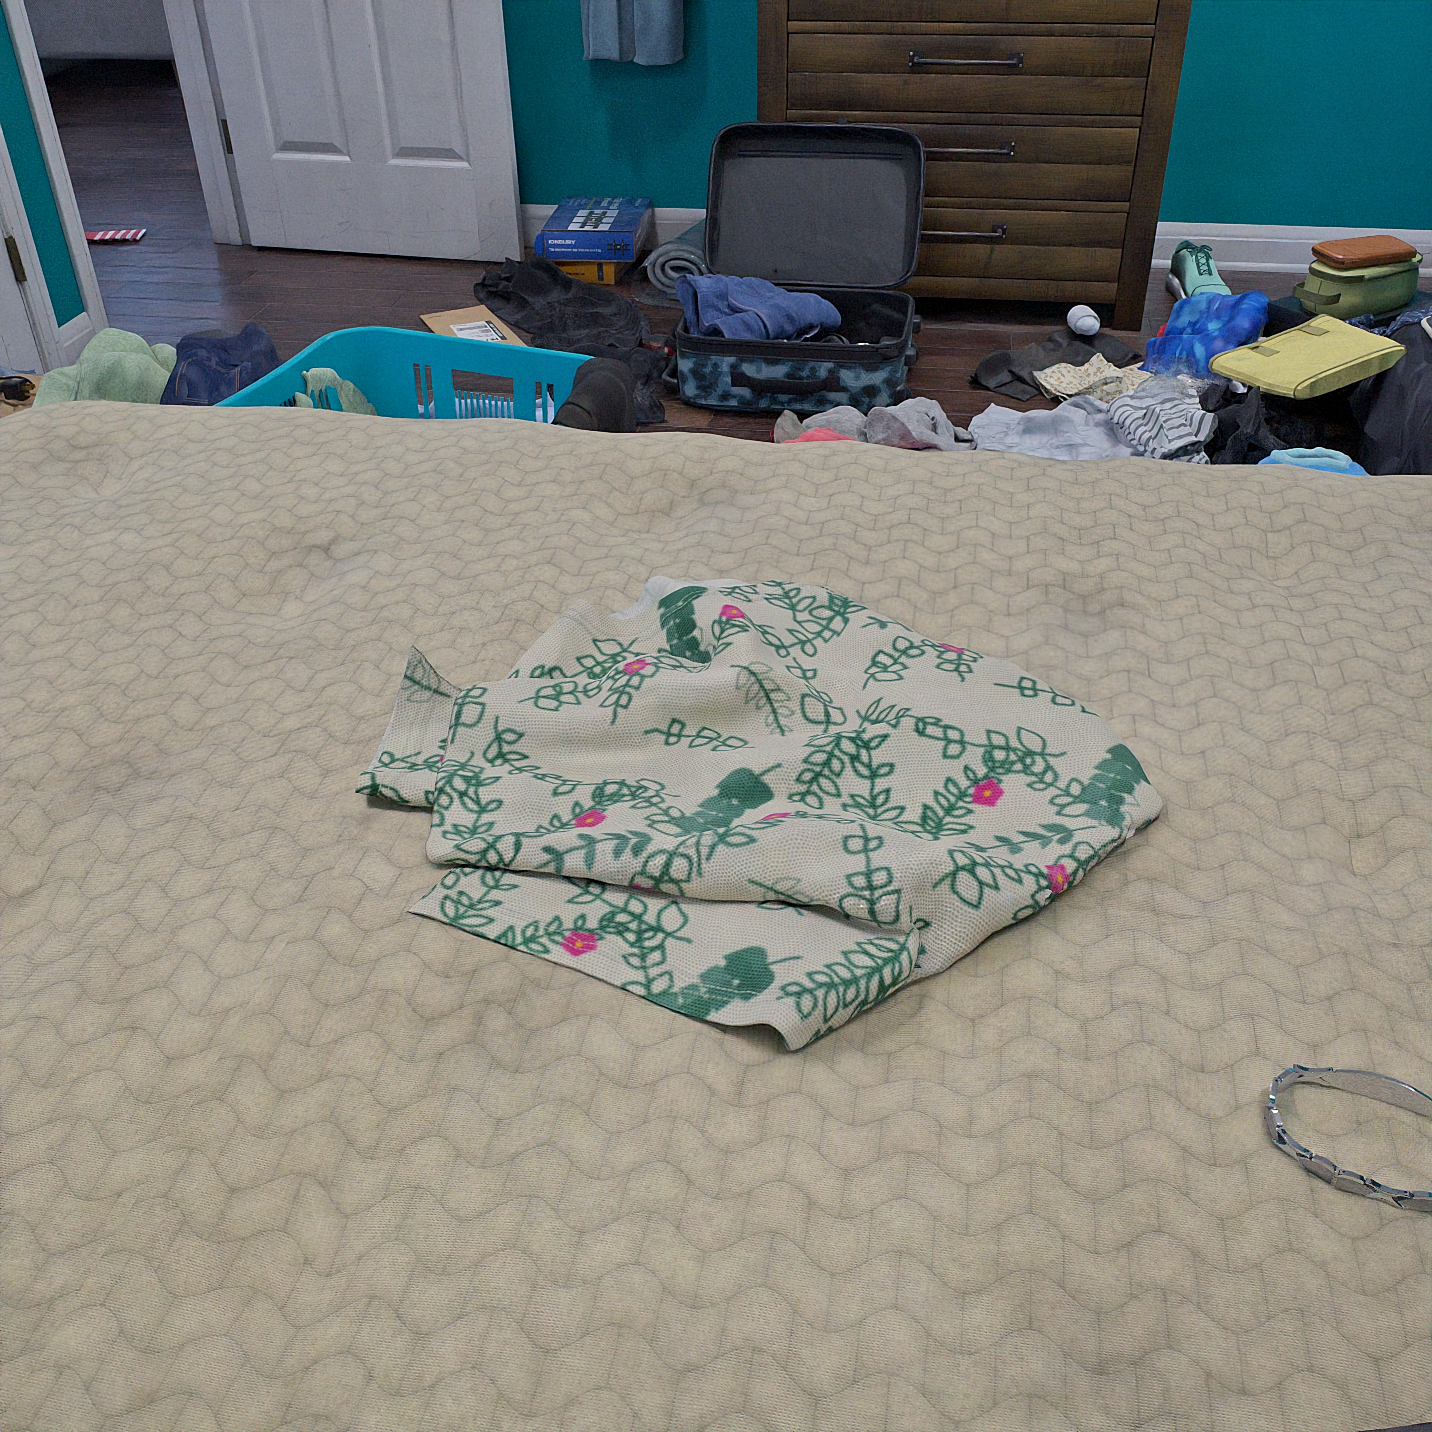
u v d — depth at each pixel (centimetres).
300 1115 53.4
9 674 78.6
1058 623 81.1
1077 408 282.9
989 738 68.3
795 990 55.4
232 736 73.2
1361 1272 46.9
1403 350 256.7
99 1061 55.2
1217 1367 44.1
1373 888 64.0
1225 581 85.1
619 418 214.8
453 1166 51.4
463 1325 46.0
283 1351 46.0
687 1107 53.1
